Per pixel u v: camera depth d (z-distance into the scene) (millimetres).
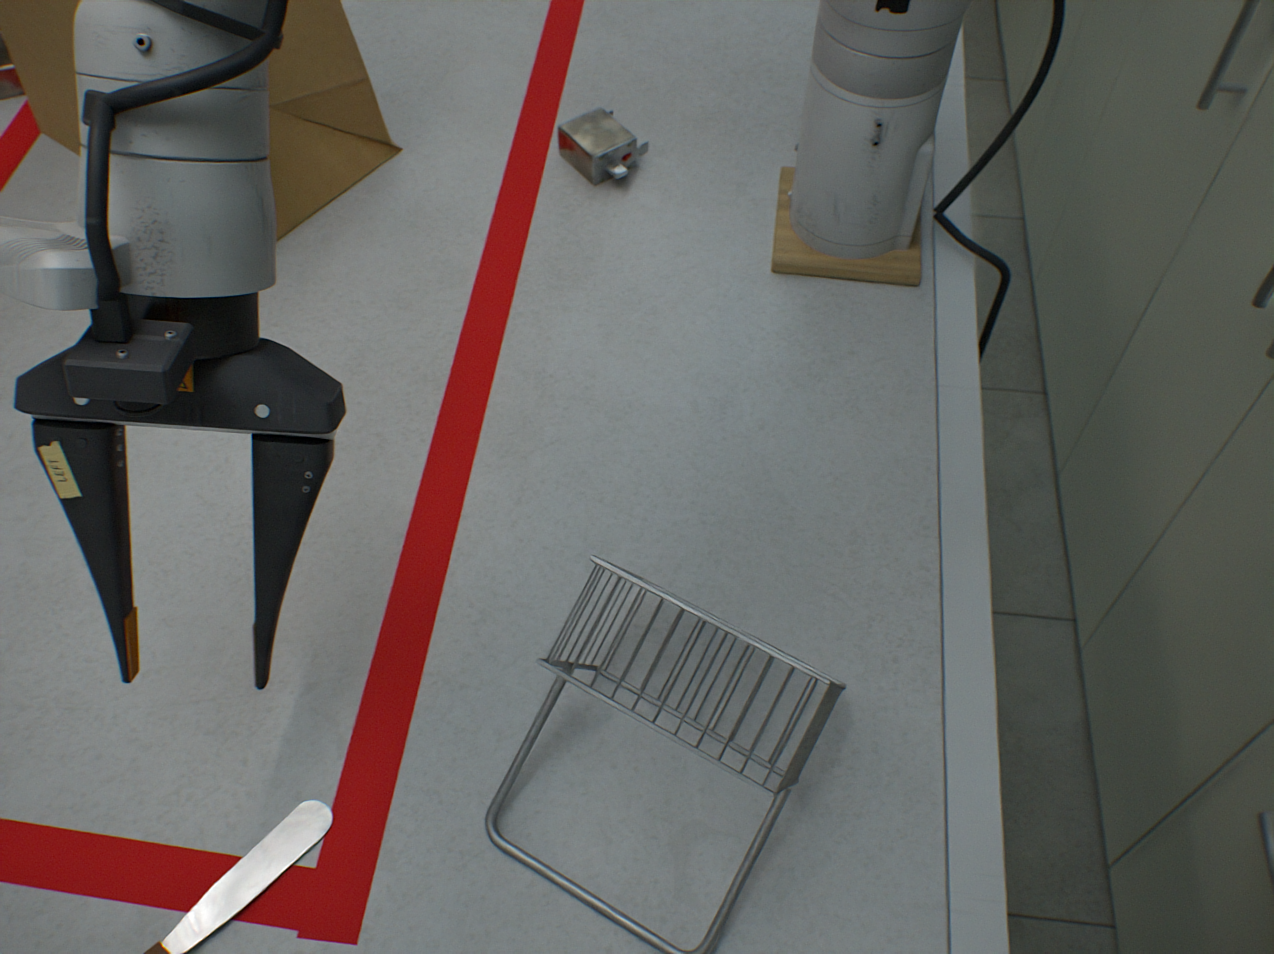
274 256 475
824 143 787
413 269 867
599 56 1024
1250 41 1128
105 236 392
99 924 590
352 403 791
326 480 753
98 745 647
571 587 706
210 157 432
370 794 630
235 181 442
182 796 629
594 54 1025
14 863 608
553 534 728
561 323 835
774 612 695
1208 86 1130
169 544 725
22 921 591
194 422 477
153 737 649
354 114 897
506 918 591
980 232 1991
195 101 422
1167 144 1322
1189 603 1152
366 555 720
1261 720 986
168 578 710
